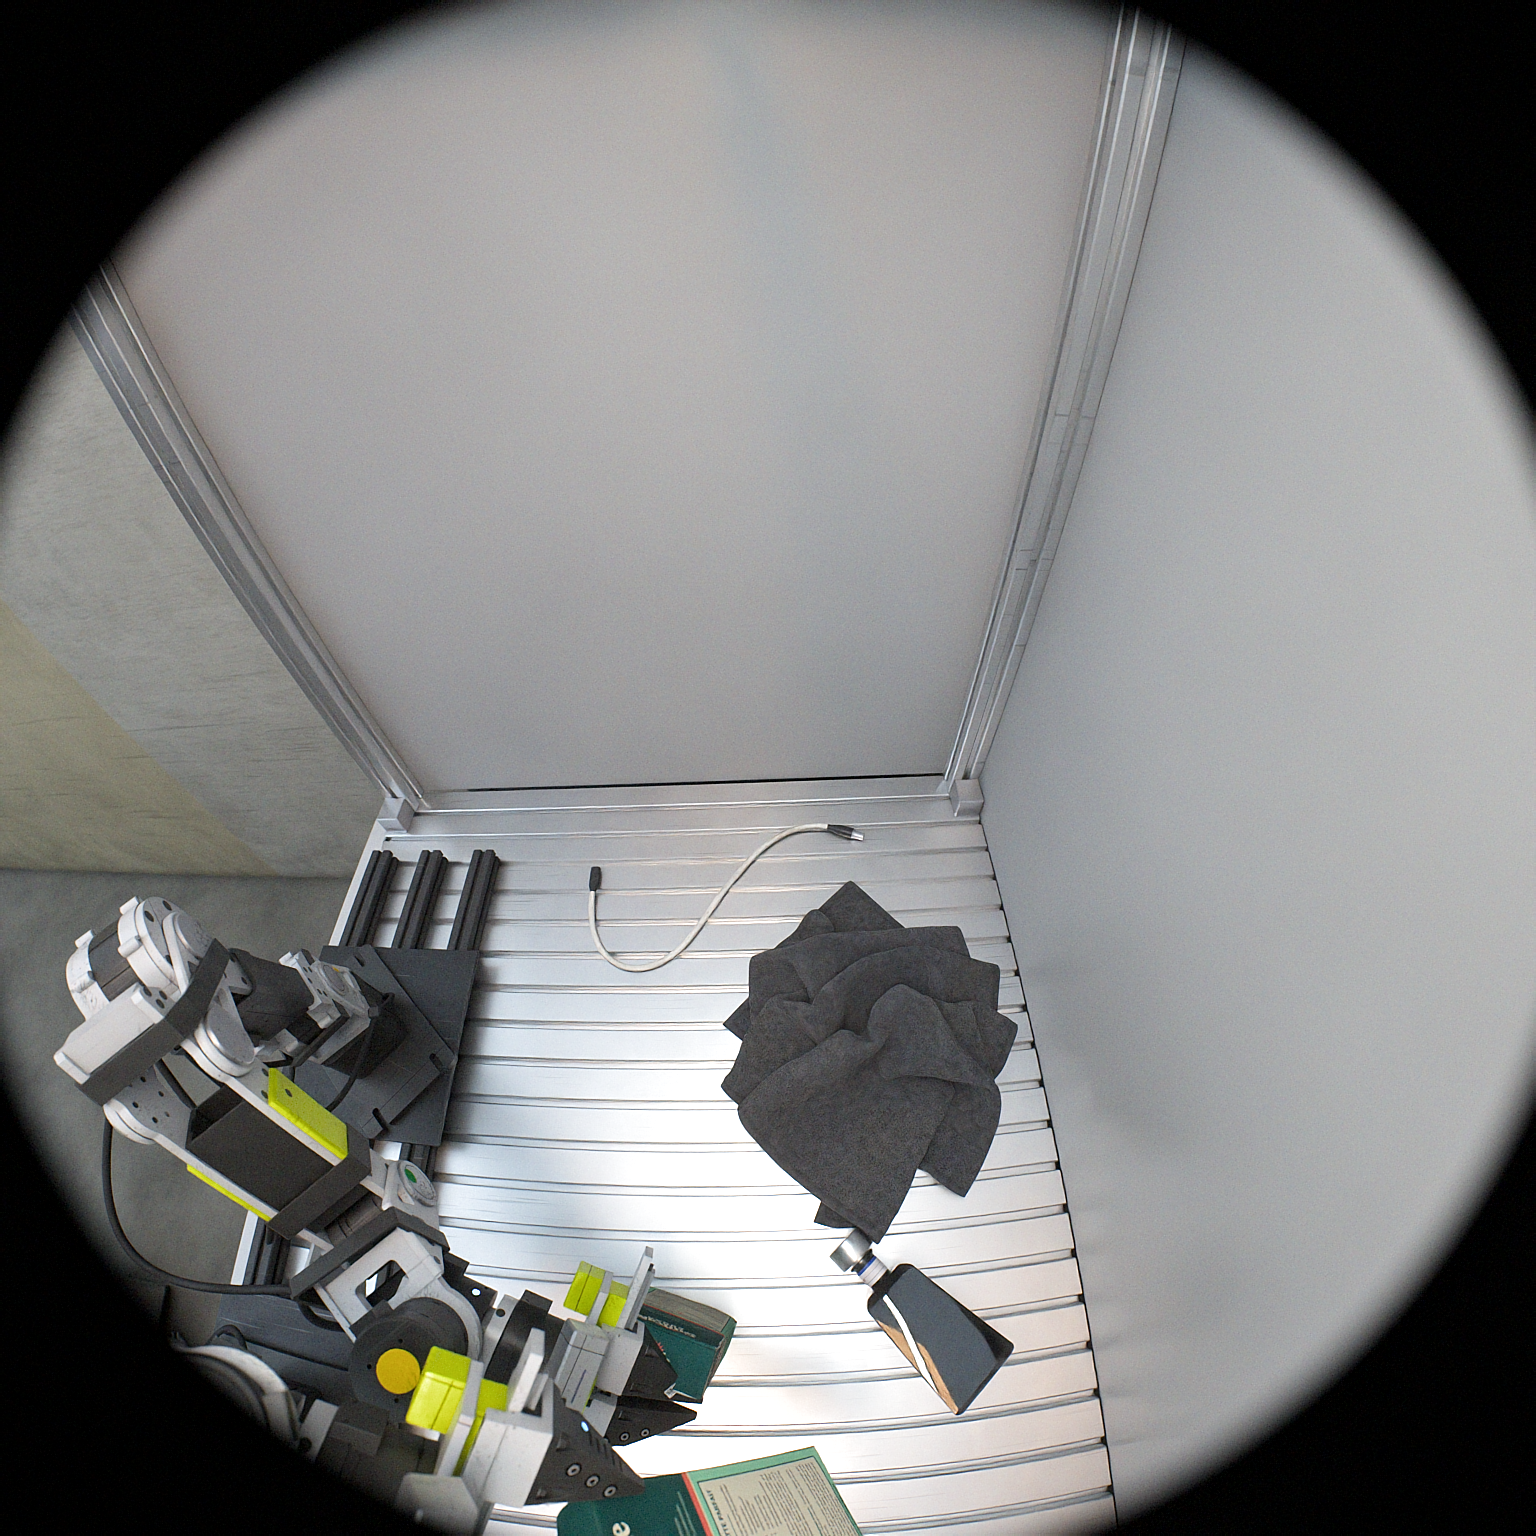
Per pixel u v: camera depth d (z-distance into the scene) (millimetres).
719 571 646
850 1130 610
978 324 457
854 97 333
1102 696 517
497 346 457
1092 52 299
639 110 335
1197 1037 379
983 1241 541
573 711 800
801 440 538
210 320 401
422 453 523
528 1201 571
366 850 856
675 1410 351
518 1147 606
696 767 897
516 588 649
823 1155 599
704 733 841
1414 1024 214
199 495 486
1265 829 322
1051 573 602
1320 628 273
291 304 406
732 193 382
